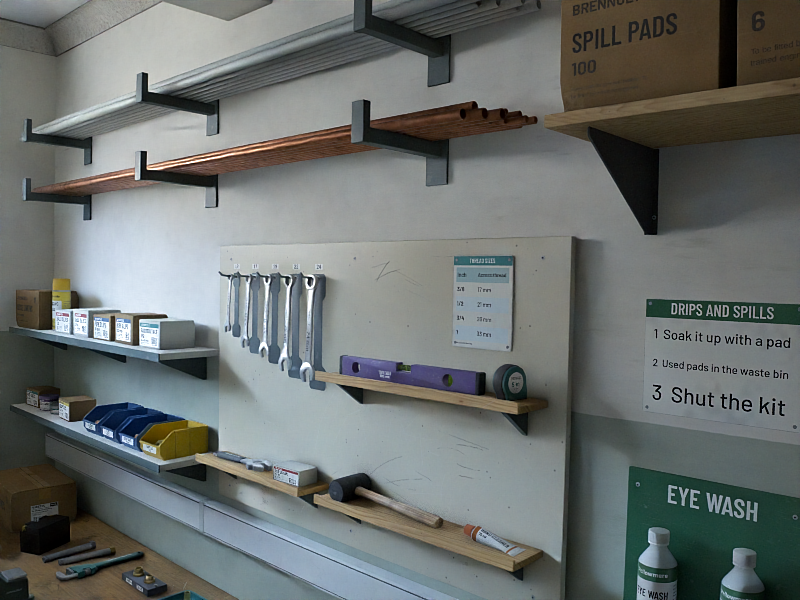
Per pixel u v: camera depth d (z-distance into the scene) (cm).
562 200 136.9
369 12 138.5
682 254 121.2
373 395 168.3
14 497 257.9
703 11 95.3
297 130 190.8
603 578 131.8
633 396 127.6
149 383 248.1
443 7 135.8
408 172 163.8
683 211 120.9
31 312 276.2
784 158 109.8
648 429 125.7
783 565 109.7
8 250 291.2
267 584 203.1
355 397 168.9
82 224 284.5
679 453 121.9
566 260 133.1
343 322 175.0
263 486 198.5
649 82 100.5
